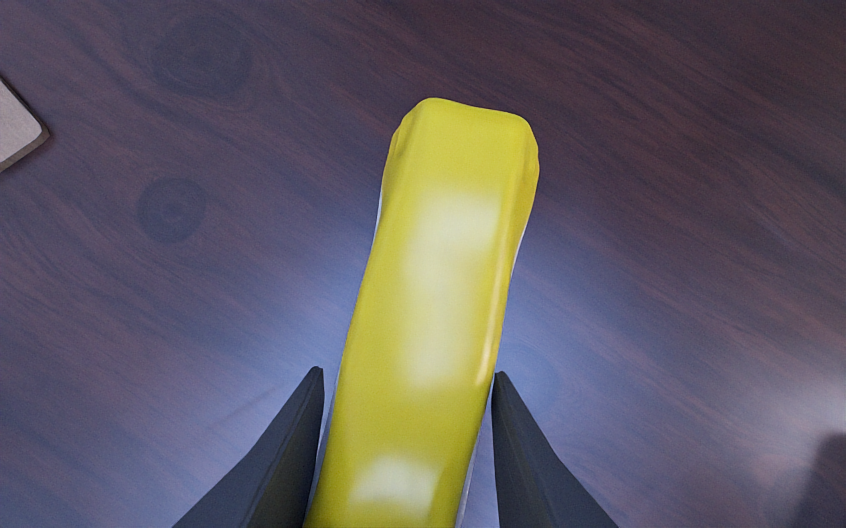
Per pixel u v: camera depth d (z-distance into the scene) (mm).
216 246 179
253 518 60
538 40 216
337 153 193
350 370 91
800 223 204
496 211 92
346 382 90
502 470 88
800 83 223
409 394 87
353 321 98
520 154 96
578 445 172
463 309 93
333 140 195
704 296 191
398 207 93
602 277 190
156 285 174
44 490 154
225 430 164
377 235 99
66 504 154
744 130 213
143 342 168
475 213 91
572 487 67
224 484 63
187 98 194
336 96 200
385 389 87
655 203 200
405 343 91
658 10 226
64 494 155
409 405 86
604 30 220
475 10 217
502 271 95
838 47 230
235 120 193
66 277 172
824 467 178
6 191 178
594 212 197
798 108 219
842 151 215
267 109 196
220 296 175
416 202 92
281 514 72
